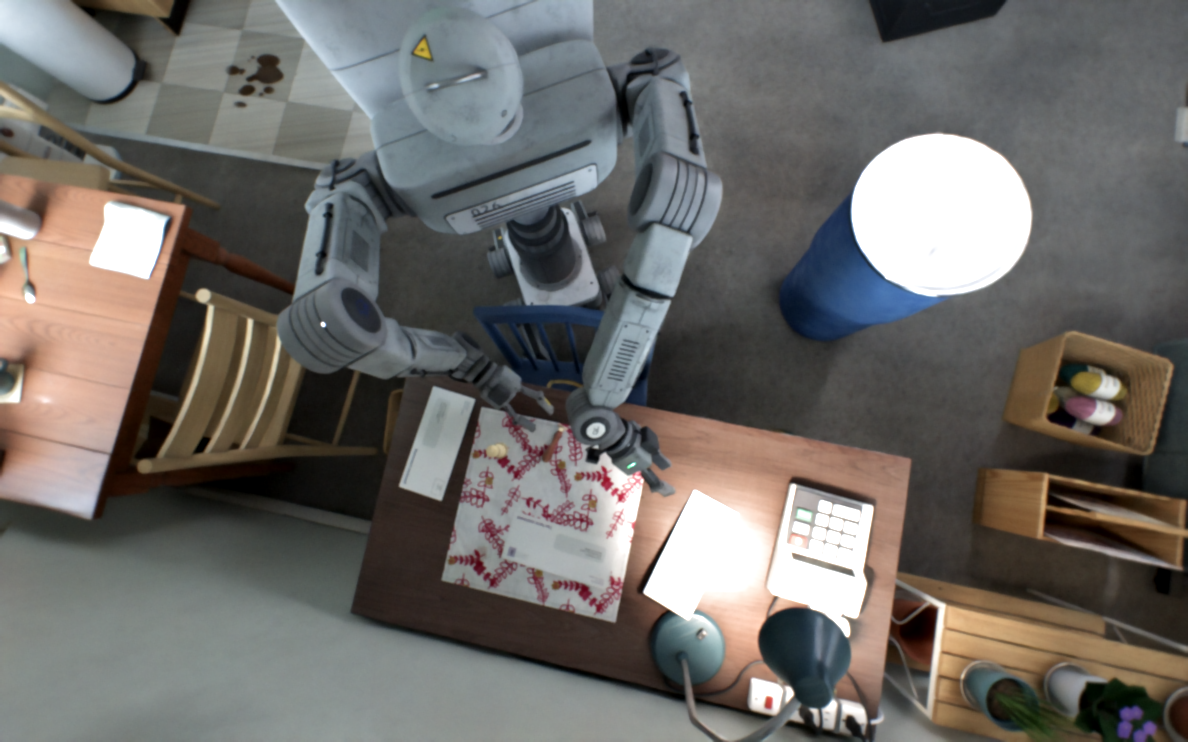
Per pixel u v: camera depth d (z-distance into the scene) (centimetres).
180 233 119.3
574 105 74.7
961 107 185.4
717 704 101.0
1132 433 167.8
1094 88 182.8
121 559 112.3
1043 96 183.7
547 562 102.7
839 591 93.3
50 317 118.2
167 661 79.2
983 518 163.0
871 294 121.7
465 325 188.5
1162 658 105.3
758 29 194.7
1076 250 176.3
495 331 109.4
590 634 100.8
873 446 173.1
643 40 197.5
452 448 107.1
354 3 65.3
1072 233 177.1
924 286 110.5
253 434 124.7
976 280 109.6
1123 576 162.8
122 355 115.7
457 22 49.9
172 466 98.9
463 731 76.7
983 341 174.8
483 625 102.4
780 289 181.9
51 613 86.0
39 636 79.0
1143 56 182.9
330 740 69.1
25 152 163.9
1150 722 90.8
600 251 188.3
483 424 107.3
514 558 103.2
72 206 121.4
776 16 194.8
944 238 110.9
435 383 109.2
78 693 68.4
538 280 143.6
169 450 98.4
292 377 143.8
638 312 63.7
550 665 103.3
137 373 115.5
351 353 61.3
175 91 209.5
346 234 69.8
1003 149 182.4
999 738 105.6
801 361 178.3
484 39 50.8
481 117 54.6
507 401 98.6
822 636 65.2
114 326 116.8
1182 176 176.8
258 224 199.5
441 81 49.9
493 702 86.0
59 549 111.1
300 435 187.8
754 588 99.7
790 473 101.8
